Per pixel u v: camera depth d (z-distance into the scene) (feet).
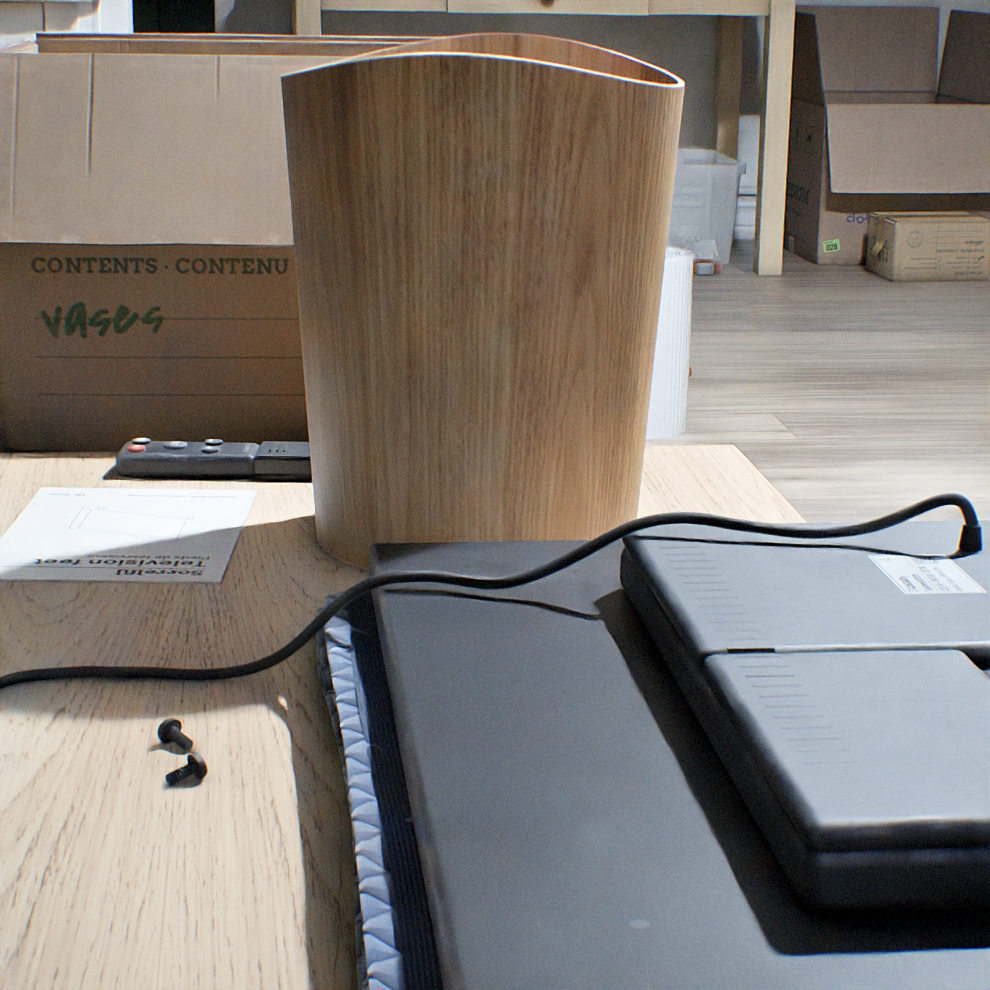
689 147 19.105
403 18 18.531
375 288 3.996
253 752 3.268
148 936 2.668
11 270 5.359
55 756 3.240
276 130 5.206
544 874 2.421
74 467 4.967
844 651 2.874
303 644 3.516
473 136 3.847
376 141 3.901
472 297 3.945
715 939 2.271
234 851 2.917
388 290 3.982
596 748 2.798
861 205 17.689
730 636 2.906
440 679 3.046
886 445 11.530
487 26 18.629
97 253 5.363
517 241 3.917
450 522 4.093
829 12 18.798
